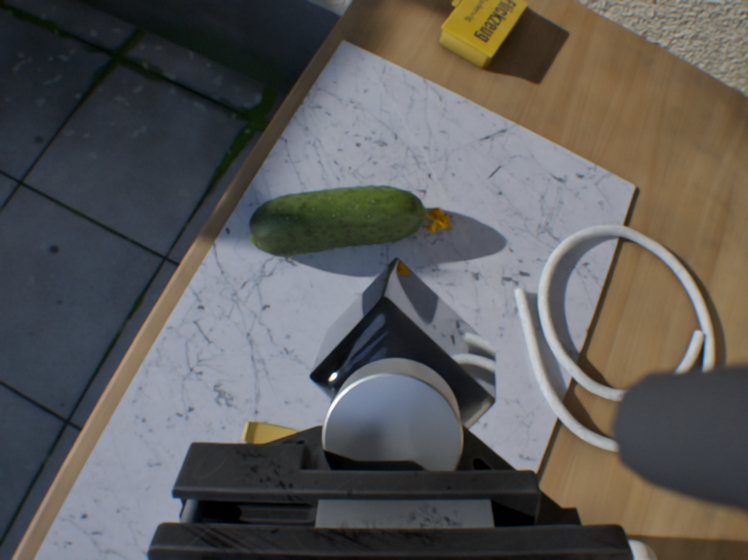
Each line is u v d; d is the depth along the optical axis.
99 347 1.186
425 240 0.501
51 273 1.214
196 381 0.441
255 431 0.431
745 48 0.769
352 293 0.478
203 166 1.336
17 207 1.245
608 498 0.461
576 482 0.462
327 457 0.165
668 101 0.592
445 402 0.161
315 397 0.450
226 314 0.459
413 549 0.119
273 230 0.438
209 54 1.397
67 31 1.392
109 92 1.358
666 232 0.543
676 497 0.469
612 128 0.570
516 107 0.559
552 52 0.587
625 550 0.116
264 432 0.432
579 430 0.465
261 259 0.476
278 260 0.478
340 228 0.452
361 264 0.487
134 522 0.404
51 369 1.158
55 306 1.196
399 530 0.123
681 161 0.571
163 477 0.417
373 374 0.163
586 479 0.464
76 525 0.398
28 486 1.085
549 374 0.482
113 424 0.422
